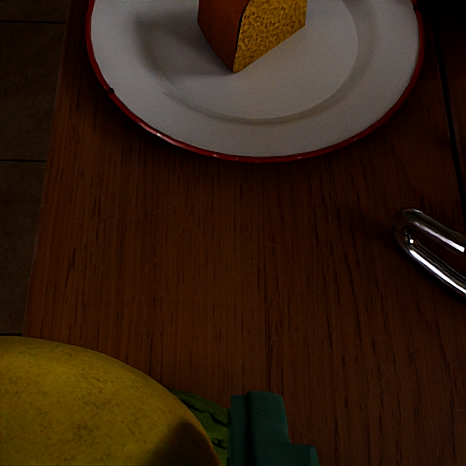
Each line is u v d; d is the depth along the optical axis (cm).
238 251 42.3
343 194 44.1
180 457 18.0
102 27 48.1
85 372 18.5
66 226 42.9
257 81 47.4
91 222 43.0
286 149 43.8
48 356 18.6
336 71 47.9
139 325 40.1
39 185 135.3
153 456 17.6
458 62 48.9
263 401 17.4
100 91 47.4
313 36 49.2
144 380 19.5
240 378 38.8
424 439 37.5
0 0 156.1
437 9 51.1
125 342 39.7
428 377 39.0
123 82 46.0
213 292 41.1
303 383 38.8
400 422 37.9
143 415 18.1
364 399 38.4
